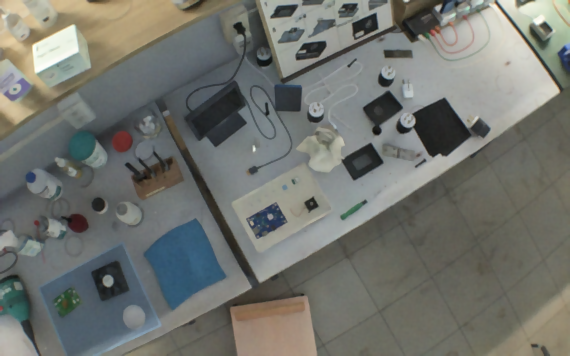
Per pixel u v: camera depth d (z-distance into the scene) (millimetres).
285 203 1241
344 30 1297
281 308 1810
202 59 1283
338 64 1357
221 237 1222
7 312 1119
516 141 2119
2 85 775
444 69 1349
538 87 1331
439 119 1297
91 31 897
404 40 1379
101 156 1233
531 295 1902
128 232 1230
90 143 1165
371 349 1872
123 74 1130
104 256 1210
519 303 1895
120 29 894
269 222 1219
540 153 2098
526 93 1325
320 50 1310
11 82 789
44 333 1149
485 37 1384
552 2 1438
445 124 1293
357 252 1992
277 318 1827
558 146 2107
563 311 1868
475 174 2076
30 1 796
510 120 1299
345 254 1991
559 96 2189
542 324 1858
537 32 1384
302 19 1205
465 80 1338
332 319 1914
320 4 1196
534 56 1365
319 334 1898
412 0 1280
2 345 1134
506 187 2054
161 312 1168
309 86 1334
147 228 1232
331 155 1236
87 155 1155
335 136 1242
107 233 1230
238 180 1264
